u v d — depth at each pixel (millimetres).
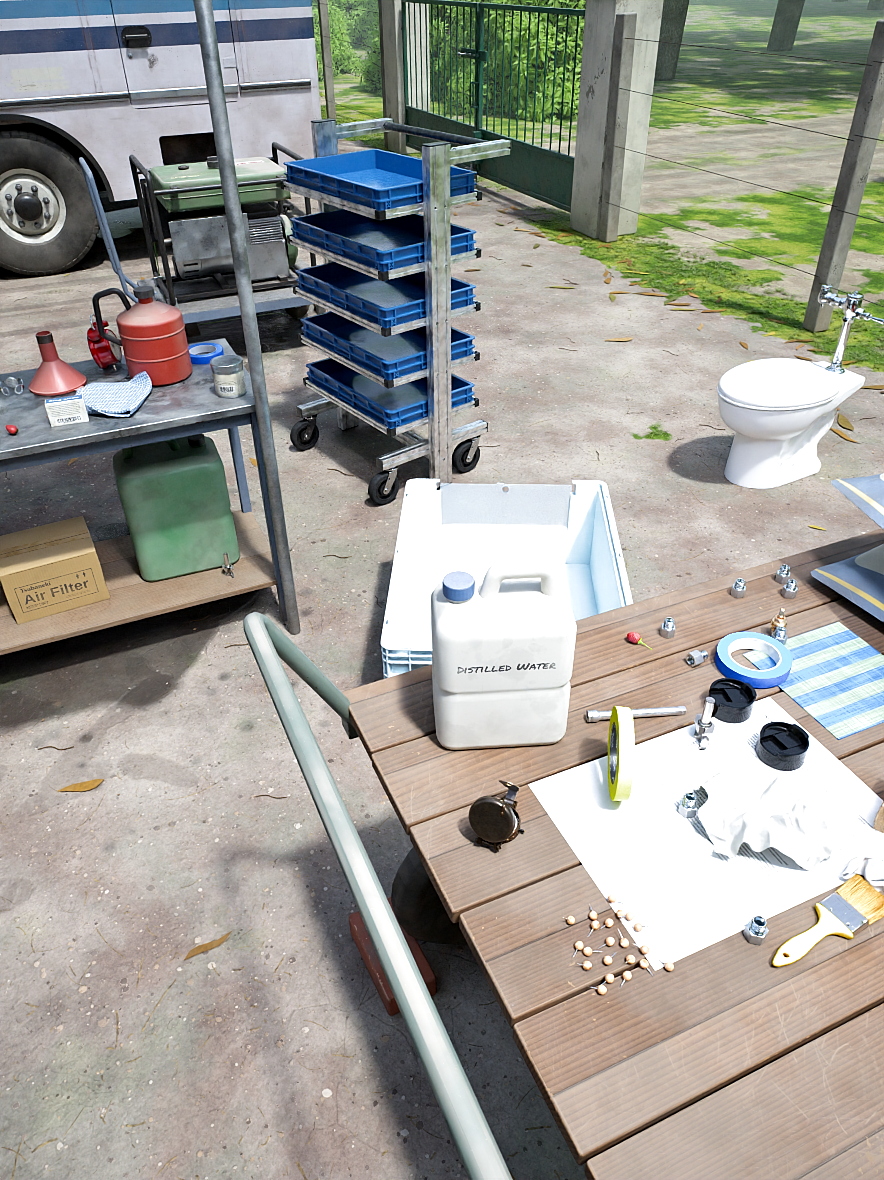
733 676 1338
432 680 1360
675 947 986
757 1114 844
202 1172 1466
